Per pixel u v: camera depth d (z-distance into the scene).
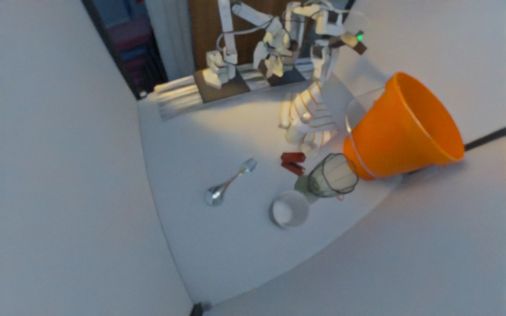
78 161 0.149
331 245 0.361
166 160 0.418
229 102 0.523
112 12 1.510
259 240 0.366
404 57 0.374
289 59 0.488
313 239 0.379
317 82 0.387
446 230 0.143
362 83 0.570
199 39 0.681
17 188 0.067
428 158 0.230
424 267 0.122
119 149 0.277
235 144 0.463
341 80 0.662
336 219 0.406
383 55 0.437
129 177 0.284
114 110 0.293
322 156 0.482
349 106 0.600
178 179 0.402
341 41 0.276
